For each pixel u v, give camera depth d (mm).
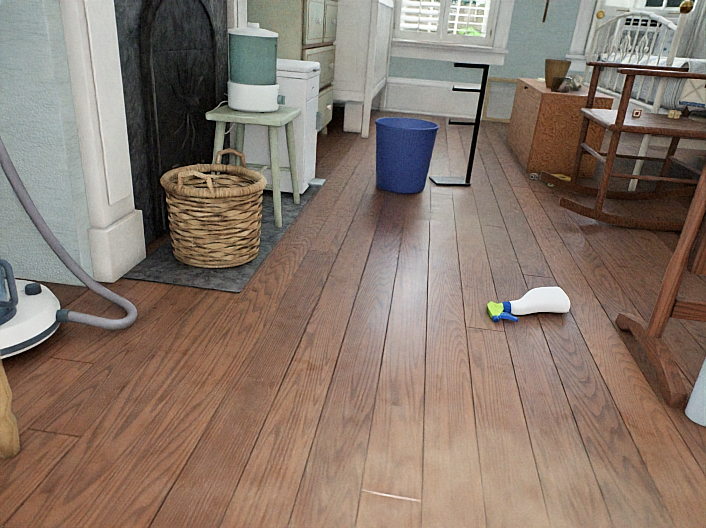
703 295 1814
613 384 1305
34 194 1463
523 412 1188
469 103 5053
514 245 2115
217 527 866
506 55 4875
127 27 1593
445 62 4965
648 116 2551
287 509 906
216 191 1597
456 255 1979
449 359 1351
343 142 3685
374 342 1398
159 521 869
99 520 865
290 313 1503
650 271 1972
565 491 988
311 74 2338
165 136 1863
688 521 949
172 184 1623
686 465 1074
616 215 2404
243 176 1862
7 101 1370
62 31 1340
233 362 1274
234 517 885
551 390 1265
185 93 1977
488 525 907
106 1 1412
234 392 1174
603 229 2372
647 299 1754
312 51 2927
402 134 2512
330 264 1826
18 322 1207
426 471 1005
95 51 1390
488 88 4949
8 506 879
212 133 2273
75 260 1527
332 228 2145
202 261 1709
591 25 4662
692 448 1121
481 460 1042
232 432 1062
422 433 1099
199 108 2093
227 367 1254
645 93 3114
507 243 2131
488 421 1147
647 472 1048
